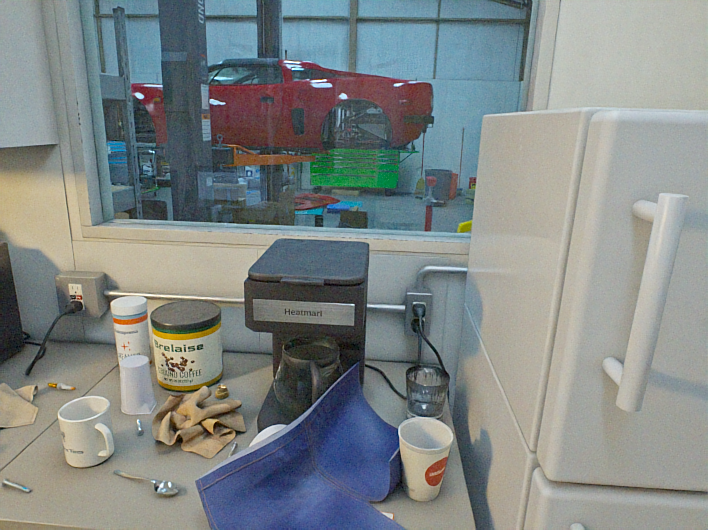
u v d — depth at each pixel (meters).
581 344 0.517
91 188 1.230
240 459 0.761
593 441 0.548
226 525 0.734
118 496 0.797
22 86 1.059
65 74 1.140
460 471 0.878
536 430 0.622
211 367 1.120
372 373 1.213
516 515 0.672
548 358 0.593
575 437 0.548
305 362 0.895
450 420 1.029
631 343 0.458
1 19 0.991
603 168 0.467
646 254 0.485
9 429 0.957
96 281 1.233
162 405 1.053
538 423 0.618
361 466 0.864
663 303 0.437
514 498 0.685
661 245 0.424
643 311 0.444
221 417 0.981
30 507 0.768
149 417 1.010
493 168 0.920
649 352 0.450
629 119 0.452
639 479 0.557
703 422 0.531
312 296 0.819
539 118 0.656
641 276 0.491
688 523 0.569
